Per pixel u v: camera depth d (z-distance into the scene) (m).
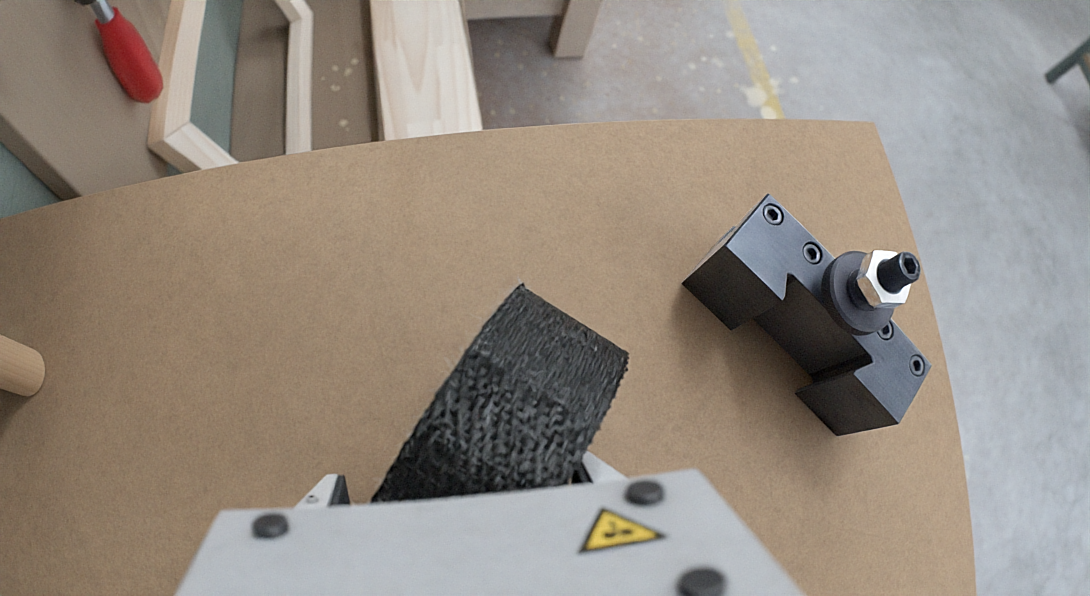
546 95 1.251
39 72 0.257
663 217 0.260
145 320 0.221
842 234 0.272
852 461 0.247
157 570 0.200
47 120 0.272
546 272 0.248
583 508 0.098
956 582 0.240
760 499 0.238
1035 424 1.249
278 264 0.234
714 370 0.248
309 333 0.230
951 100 1.448
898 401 0.208
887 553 0.239
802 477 0.242
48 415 0.205
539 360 0.154
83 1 0.279
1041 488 1.212
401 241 0.243
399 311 0.237
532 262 0.248
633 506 0.098
